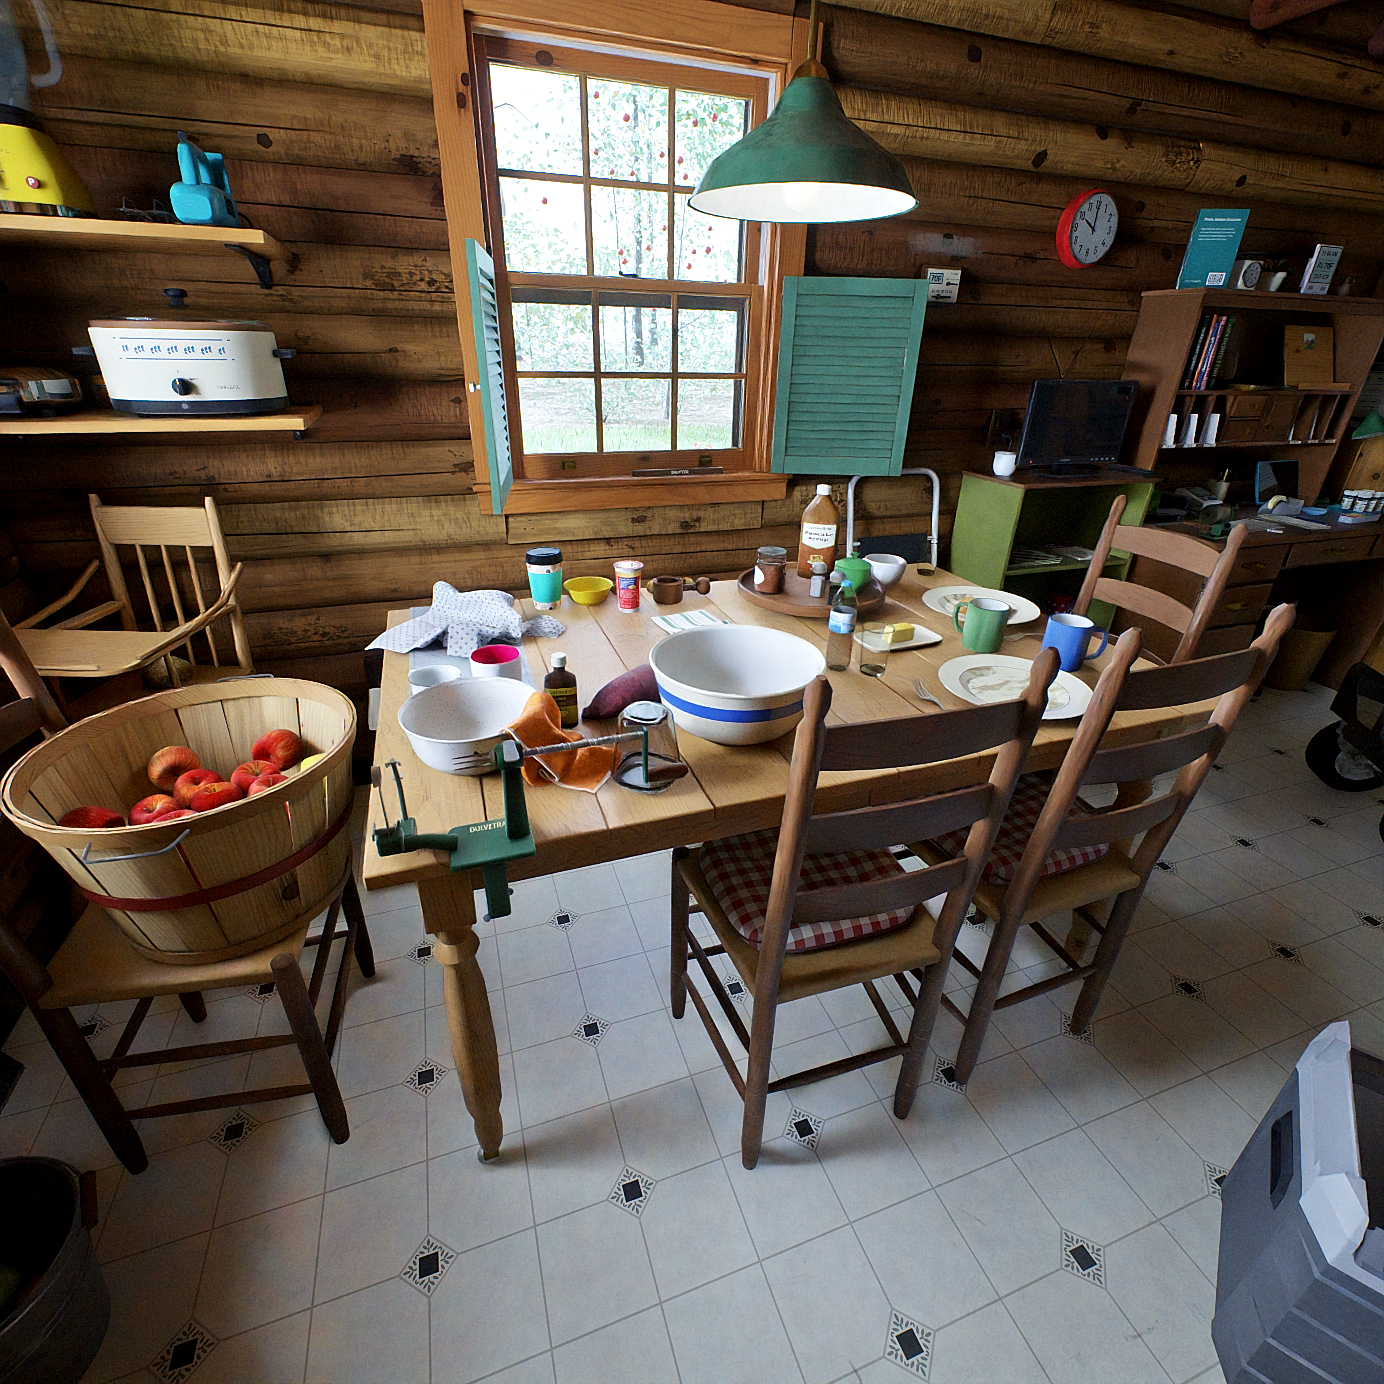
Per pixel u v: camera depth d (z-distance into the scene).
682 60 1.800
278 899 1.079
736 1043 1.471
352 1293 1.074
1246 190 2.461
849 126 0.999
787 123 0.992
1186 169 2.337
